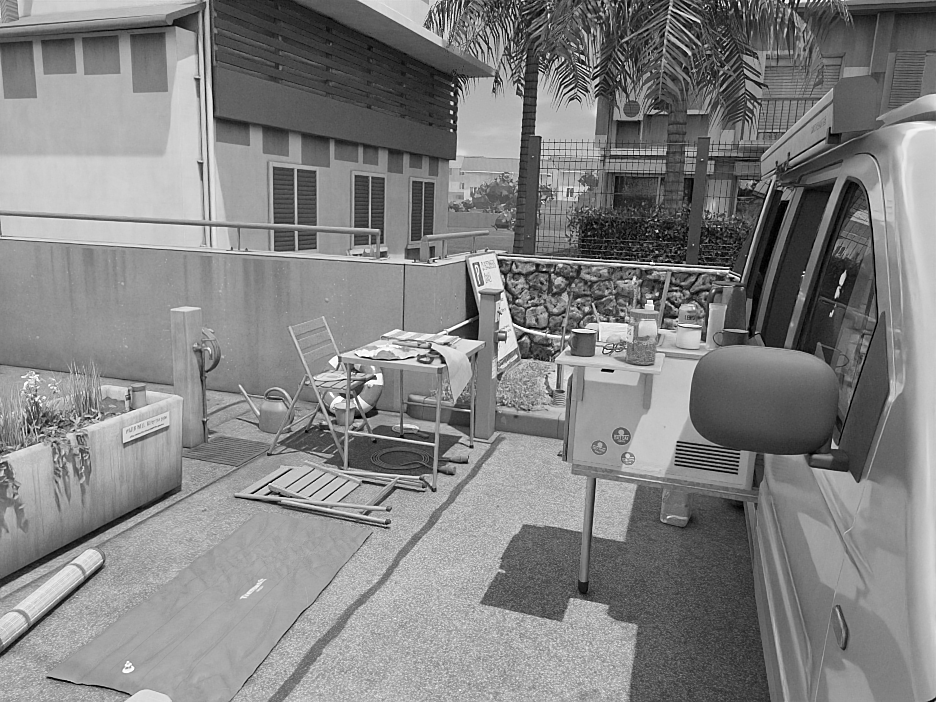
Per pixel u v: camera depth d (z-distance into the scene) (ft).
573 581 9.630
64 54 27.693
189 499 11.734
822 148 6.627
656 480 8.165
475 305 19.281
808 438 3.947
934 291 3.612
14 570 9.068
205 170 27.426
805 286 6.593
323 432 15.347
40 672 7.414
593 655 8.053
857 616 3.331
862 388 4.011
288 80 31.183
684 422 7.942
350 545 10.333
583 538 9.162
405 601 8.992
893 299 3.896
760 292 10.298
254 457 13.714
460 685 7.465
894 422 3.399
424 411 16.442
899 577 2.932
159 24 24.776
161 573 9.427
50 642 7.909
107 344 18.921
